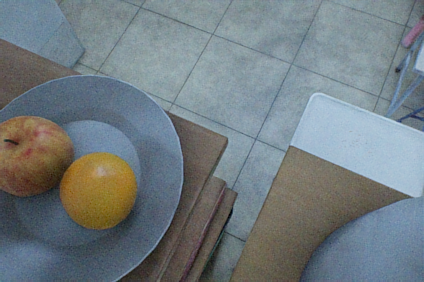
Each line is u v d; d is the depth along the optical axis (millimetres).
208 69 2218
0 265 354
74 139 412
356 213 369
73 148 384
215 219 931
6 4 1675
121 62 2273
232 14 2350
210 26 2328
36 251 366
